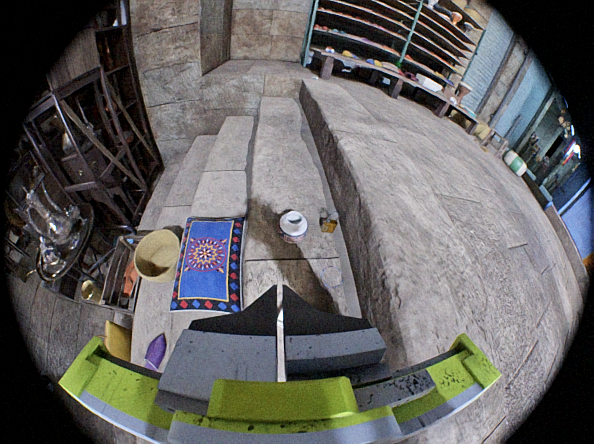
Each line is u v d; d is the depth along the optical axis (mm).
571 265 732
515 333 272
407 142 754
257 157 789
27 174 351
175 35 717
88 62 318
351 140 630
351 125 720
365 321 75
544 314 313
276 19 1356
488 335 273
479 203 606
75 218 618
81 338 655
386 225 416
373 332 65
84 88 478
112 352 510
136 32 559
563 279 499
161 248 847
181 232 936
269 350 57
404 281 340
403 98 1646
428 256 382
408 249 384
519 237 561
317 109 857
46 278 428
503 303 329
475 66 1587
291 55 1797
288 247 559
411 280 341
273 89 1268
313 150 877
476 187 694
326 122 730
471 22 810
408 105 1428
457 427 152
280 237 575
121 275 839
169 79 1001
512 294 352
